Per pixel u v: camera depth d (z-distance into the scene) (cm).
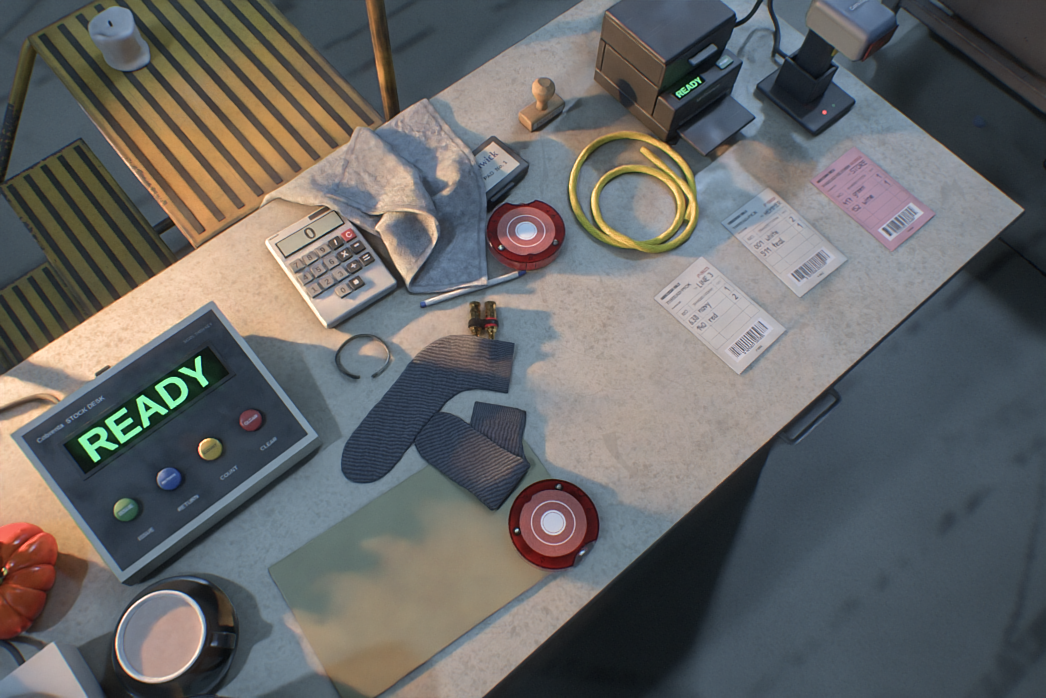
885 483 192.0
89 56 141.5
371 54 240.2
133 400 92.9
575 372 102.9
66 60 141.2
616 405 101.2
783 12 248.0
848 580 183.3
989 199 113.4
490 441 98.2
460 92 119.7
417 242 106.8
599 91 120.0
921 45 243.5
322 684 88.5
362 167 113.0
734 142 116.7
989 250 216.6
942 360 204.2
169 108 137.6
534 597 92.3
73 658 86.2
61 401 91.8
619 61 112.4
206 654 88.9
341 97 138.7
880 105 119.5
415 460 98.3
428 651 89.8
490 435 98.9
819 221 111.8
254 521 95.2
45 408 100.3
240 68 141.0
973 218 112.2
